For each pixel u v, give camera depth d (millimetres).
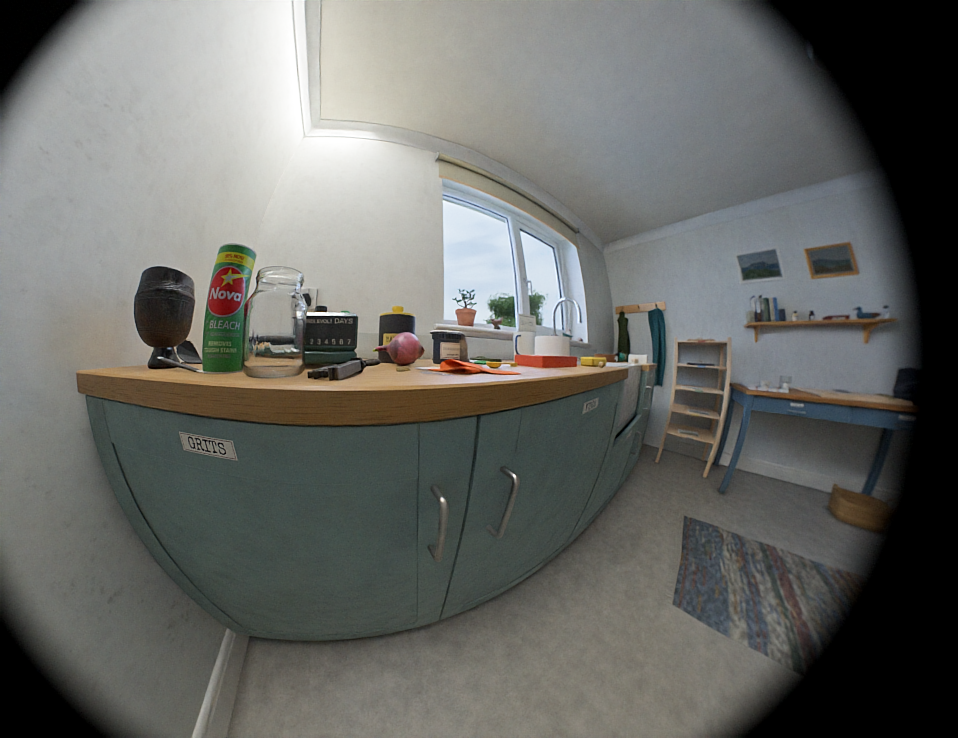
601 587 218
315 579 151
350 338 320
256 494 138
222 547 102
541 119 448
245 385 130
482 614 281
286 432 152
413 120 605
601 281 1519
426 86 367
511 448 243
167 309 127
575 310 1449
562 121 406
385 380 210
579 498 386
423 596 215
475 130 653
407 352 404
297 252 653
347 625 158
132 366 101
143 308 91
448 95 419
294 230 636
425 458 200
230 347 177
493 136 676
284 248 630
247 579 105
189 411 102
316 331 300
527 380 232
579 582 288
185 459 100
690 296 689
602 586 220
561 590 288
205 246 286
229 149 185
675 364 764
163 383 87
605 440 404
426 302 852
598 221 1186
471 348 897
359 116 534
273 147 372
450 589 236
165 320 127
